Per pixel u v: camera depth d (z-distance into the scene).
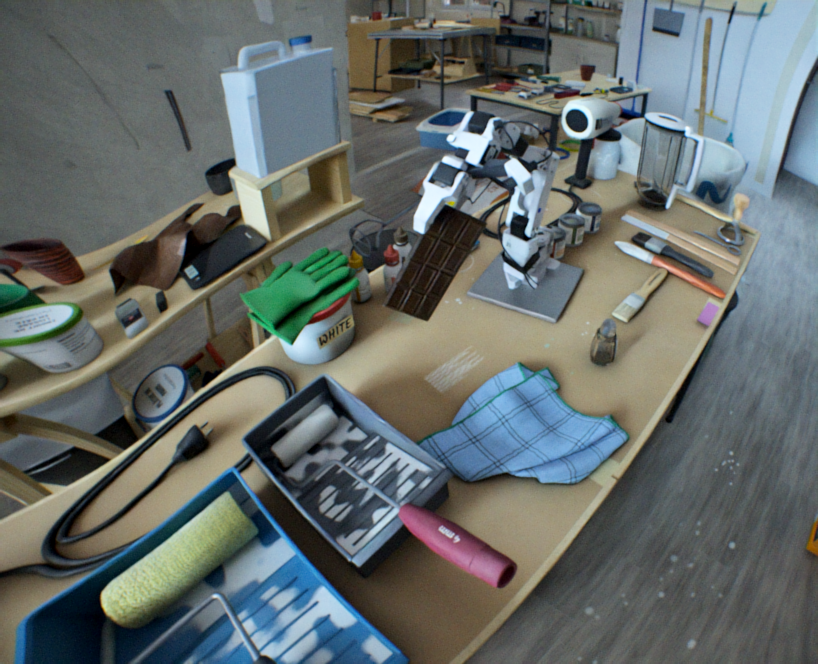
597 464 0.584
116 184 1.641
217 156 2.019
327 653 0.359
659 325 0.795
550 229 0.834
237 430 0.603
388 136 3.612
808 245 2.729
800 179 3.811
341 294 0.656
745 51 2.615
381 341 0.743
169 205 1.910
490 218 1.029
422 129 3.260
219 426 0.604
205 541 0.416
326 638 0.373
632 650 1.045
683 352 0.750
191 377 1.289
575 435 0.607
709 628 1.068
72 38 1.417
